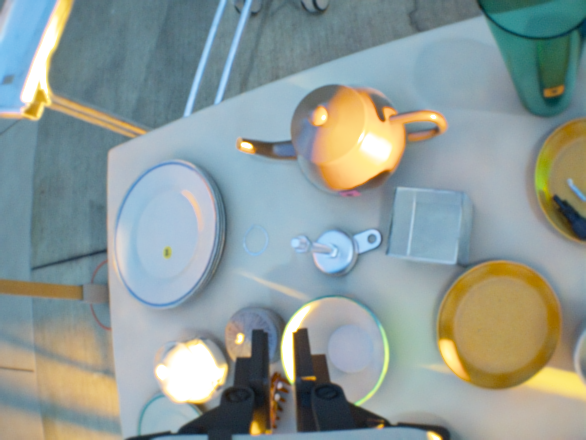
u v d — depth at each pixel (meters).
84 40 2.355
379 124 0.524
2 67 0.911
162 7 2.049
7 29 0.948
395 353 0.570
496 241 0.531
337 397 0.163
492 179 0.543
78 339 1.987
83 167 2.137
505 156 0.539
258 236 0.693
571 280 0.479
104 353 1.885
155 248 0.766
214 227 0.697
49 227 2.221
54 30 0.793
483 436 0.498
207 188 0.714
